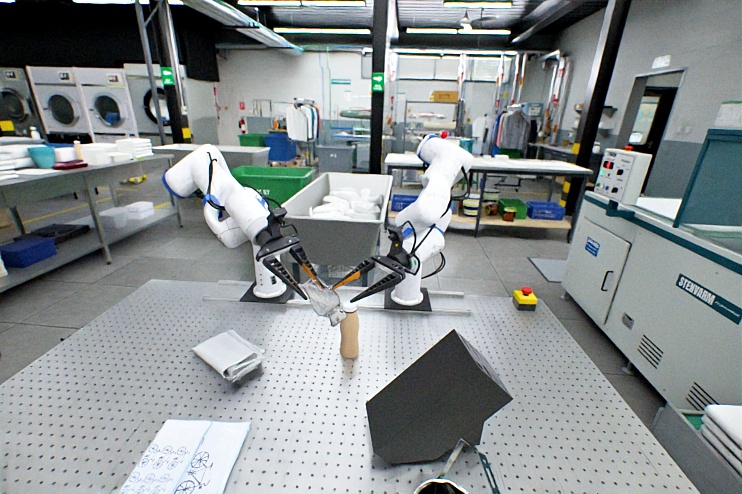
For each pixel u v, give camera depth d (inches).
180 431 30.54
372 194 128.67
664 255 72.42
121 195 227.40
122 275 121.36
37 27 321.02
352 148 281.92
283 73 410.42
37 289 110.45
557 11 246.35
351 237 76.20
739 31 163.09
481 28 320.82
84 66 336.15
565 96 336.94
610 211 82.61
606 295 90.17
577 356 42.86
